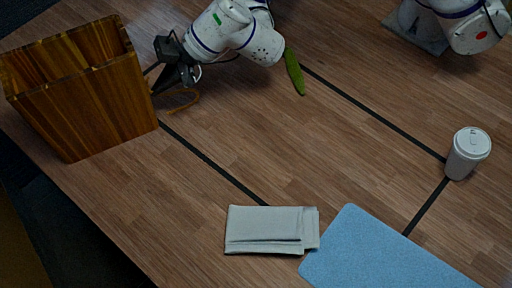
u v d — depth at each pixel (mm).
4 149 2258
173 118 1444
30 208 2054
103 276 1929
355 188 1303
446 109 1424
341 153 1360
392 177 1316
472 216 1249
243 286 1178
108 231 1265
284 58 1549
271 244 1196
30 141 1420
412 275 1174
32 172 2188
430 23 1500
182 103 1471
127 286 1905
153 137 1411
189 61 1253
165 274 1201
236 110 1450
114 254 1975
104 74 1154
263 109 1448
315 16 1640
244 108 1453
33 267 1552
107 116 1280
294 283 1177
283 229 1183
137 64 1182
